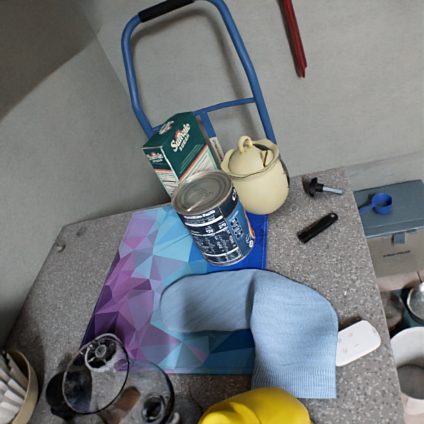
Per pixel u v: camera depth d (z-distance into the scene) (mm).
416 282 1274
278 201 505
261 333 373
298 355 352
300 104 1114
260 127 1193
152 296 496
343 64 999
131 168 1085
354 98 1076
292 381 334
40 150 712
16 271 597
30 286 622
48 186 720
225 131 1217
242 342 395
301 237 471
